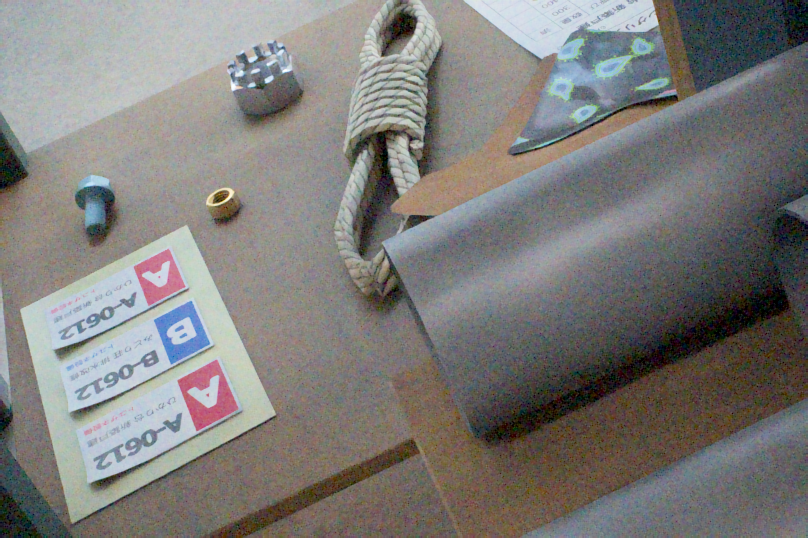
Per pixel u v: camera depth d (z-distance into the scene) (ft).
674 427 1.243
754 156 1.206
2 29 6.173
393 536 3.139
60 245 3.173
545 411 1.311
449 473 1.291
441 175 2.752
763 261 1.222
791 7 1.340
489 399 1.215
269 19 5.360
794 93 1.225
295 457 2.379
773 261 1.225
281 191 3.037
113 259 3.053
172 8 5.739
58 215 3.281
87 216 3.134
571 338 1.206
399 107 2.927
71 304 2.959
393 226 2.799
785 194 1.204
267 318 2.705
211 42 5.375
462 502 1.258
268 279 2.803
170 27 5.604
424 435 1.340
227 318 2.743
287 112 3.293
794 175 1.204
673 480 0.945
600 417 1.282
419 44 3.168
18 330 2.964
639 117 2.595
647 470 1.215
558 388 1.242
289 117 3.272
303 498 2.322
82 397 2.691
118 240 3.107
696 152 1.215
